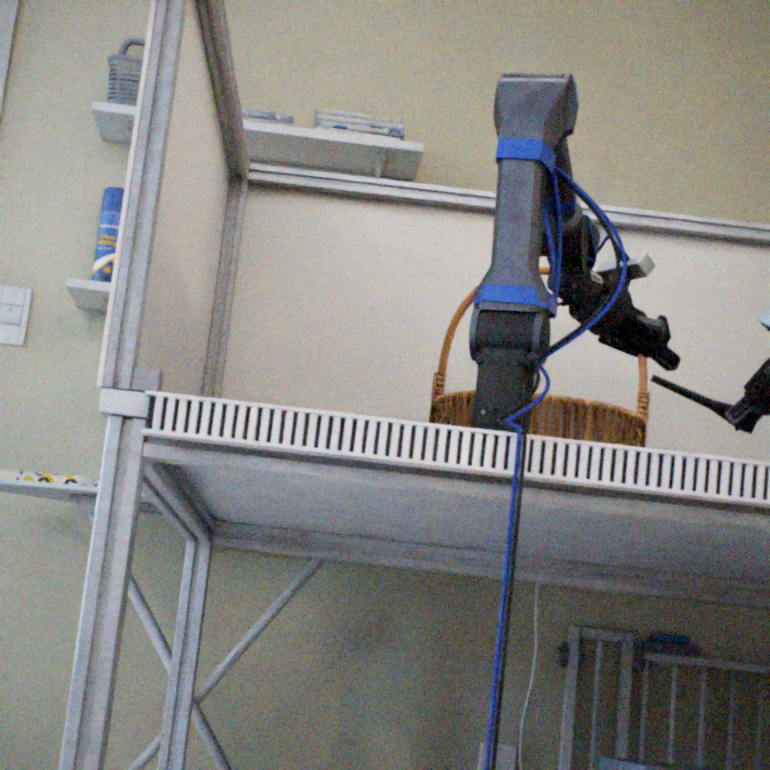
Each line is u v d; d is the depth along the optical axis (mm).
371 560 2933
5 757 3416
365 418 1831
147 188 1906
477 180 3676
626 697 3469
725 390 3054
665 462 1834
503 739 3484
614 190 3692
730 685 3503
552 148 1983
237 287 3058
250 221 3080
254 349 3040
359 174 3661
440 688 3493
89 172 3625
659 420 3041
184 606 2910
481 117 3700
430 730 3478
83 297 3463
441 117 3694
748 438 3040
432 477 1864
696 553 2598
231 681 3469
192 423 1826
